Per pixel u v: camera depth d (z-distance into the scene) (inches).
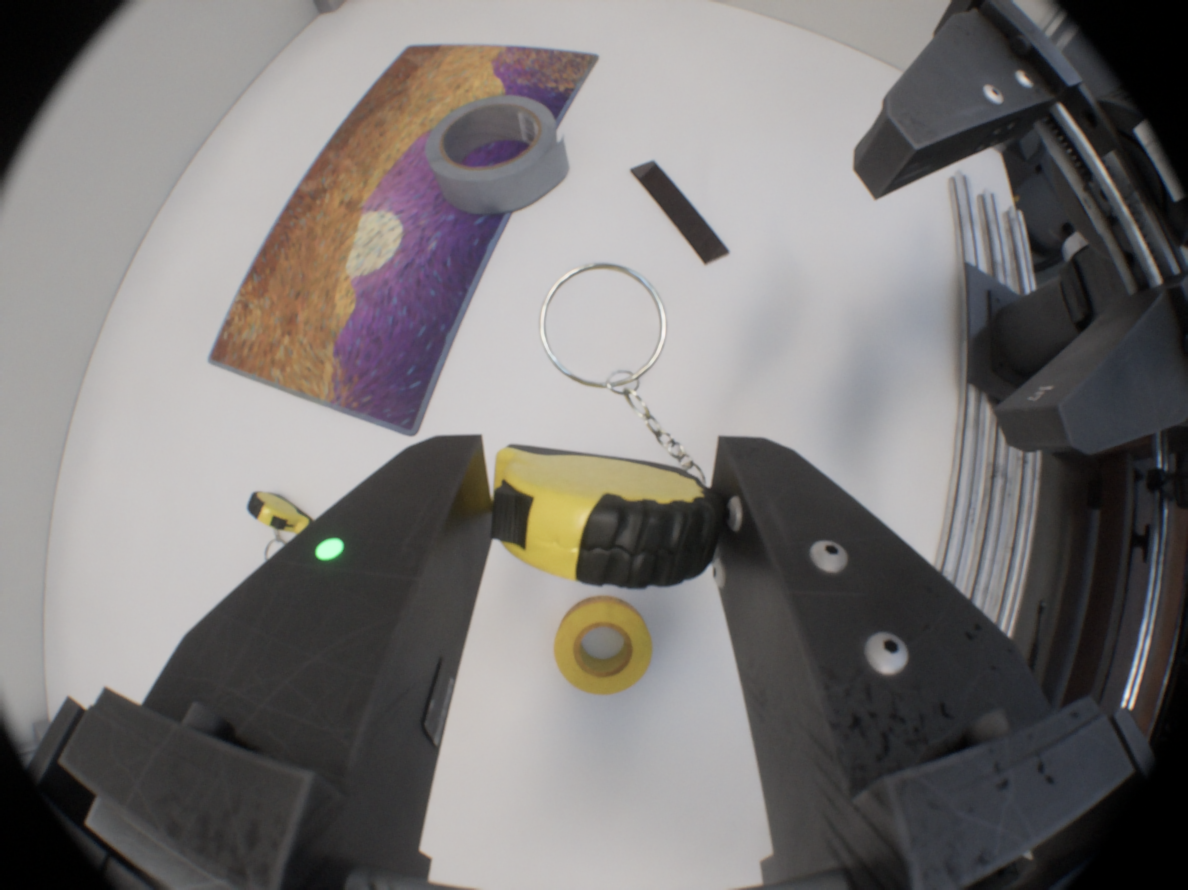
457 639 2.86
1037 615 37.83
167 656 11.72
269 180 14.84
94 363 13.85
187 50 11.25
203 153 15.65
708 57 15.40
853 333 13.12
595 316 13.31
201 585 12.18
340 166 14.57
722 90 14.97
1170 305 1.99
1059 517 39.66
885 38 14.31
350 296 13.52
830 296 13.34
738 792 10.96
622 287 13.45
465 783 11.17
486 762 11.30
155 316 14.01
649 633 10.76
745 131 14.54
